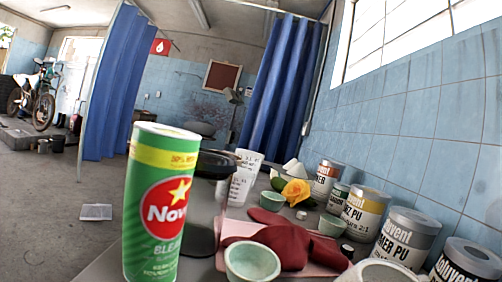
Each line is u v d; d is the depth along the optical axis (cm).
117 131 238.9
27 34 267.4
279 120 170.8
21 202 100.5
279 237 28.4
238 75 367.9
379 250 29.6
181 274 21.6
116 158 310.6
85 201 156.4
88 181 196.2
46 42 346.5
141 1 247.2
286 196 60.4
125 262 16.9
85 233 116.6
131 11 187.7
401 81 56.5
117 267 18.4
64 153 241.8
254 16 257.5
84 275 14.7
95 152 203.2
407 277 17.4
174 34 365.1
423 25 54.0
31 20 258.1
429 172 38.7
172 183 16.5
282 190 66.3
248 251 26.5
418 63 47.9
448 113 35.1
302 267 26.1
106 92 197.6
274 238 28.4
